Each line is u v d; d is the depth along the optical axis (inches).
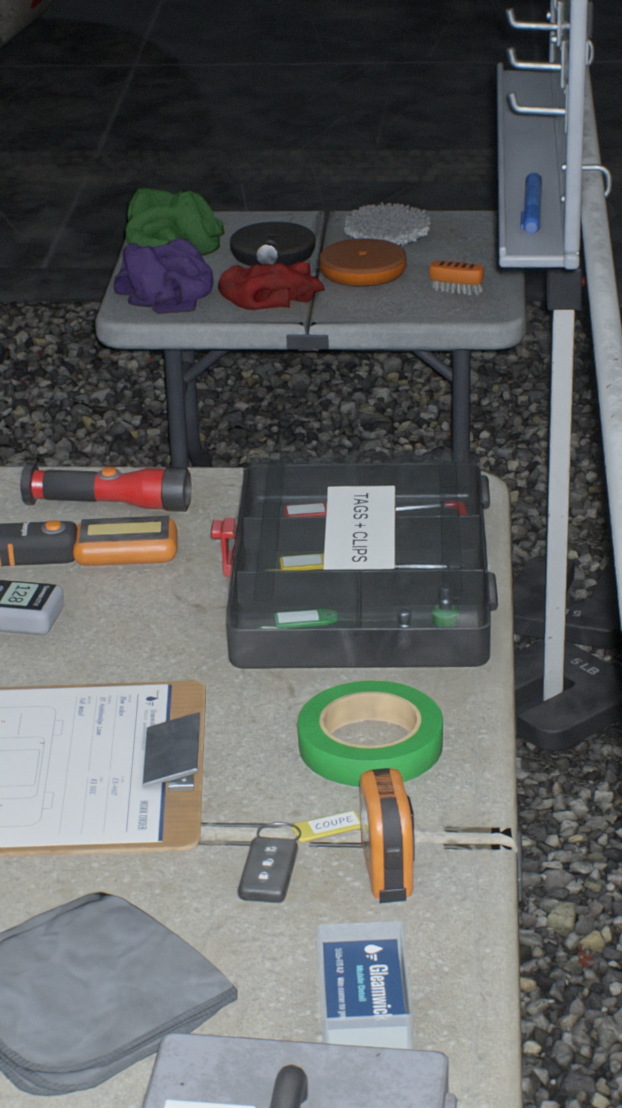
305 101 217.65
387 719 72.19
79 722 72.39
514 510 146.28
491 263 133.91
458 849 66.29
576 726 121.24
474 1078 57.90
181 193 137.56
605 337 73.41
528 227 87.00
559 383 115.32
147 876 65.59
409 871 63.87
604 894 111.83
